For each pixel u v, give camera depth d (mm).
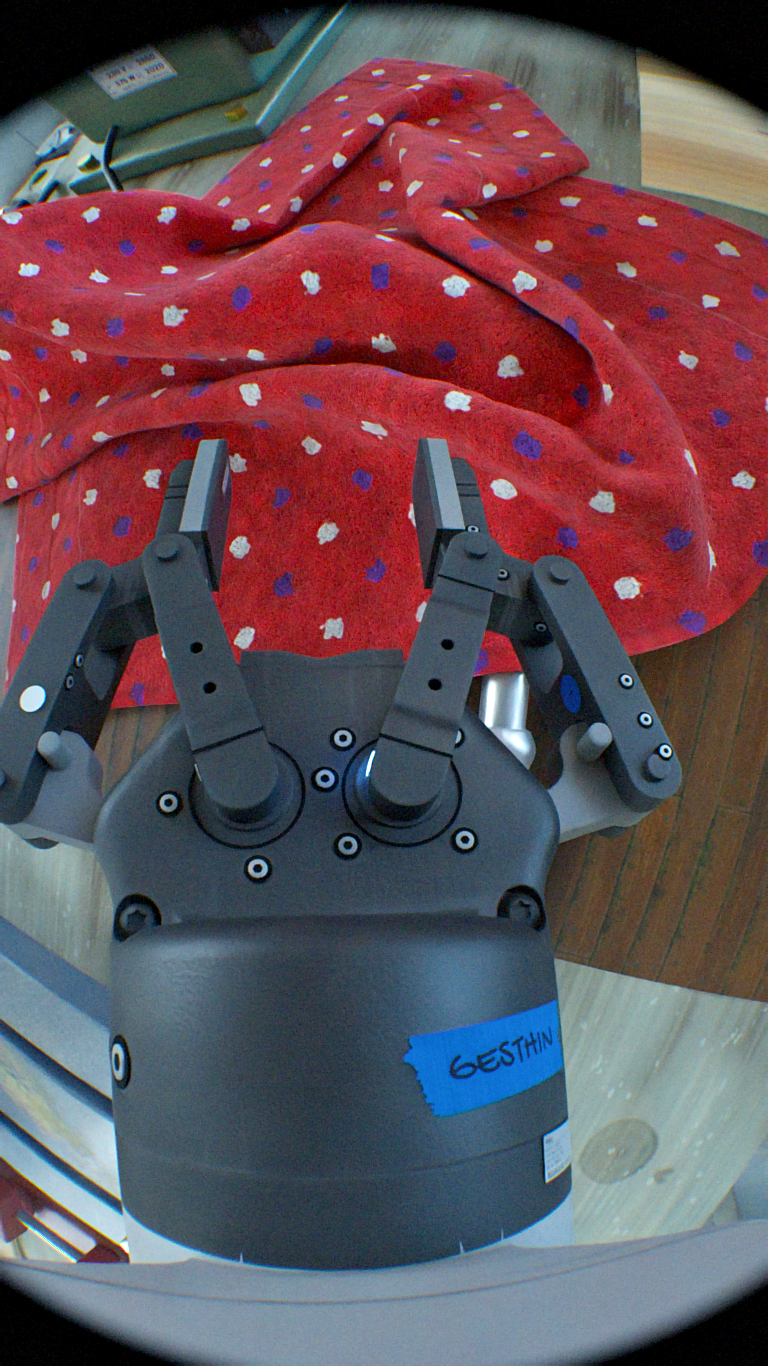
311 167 255
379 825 103
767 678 195
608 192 208
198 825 99
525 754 200
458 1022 67
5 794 97
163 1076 63
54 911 289
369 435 216
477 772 109
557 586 130
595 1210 200
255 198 265
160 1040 66
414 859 100
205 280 190
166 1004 67
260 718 110
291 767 106
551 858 105
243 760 97
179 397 225
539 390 193
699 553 184
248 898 94
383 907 95
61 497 283
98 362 258
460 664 112
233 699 105
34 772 102
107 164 288
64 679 110
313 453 239
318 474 242
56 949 289
